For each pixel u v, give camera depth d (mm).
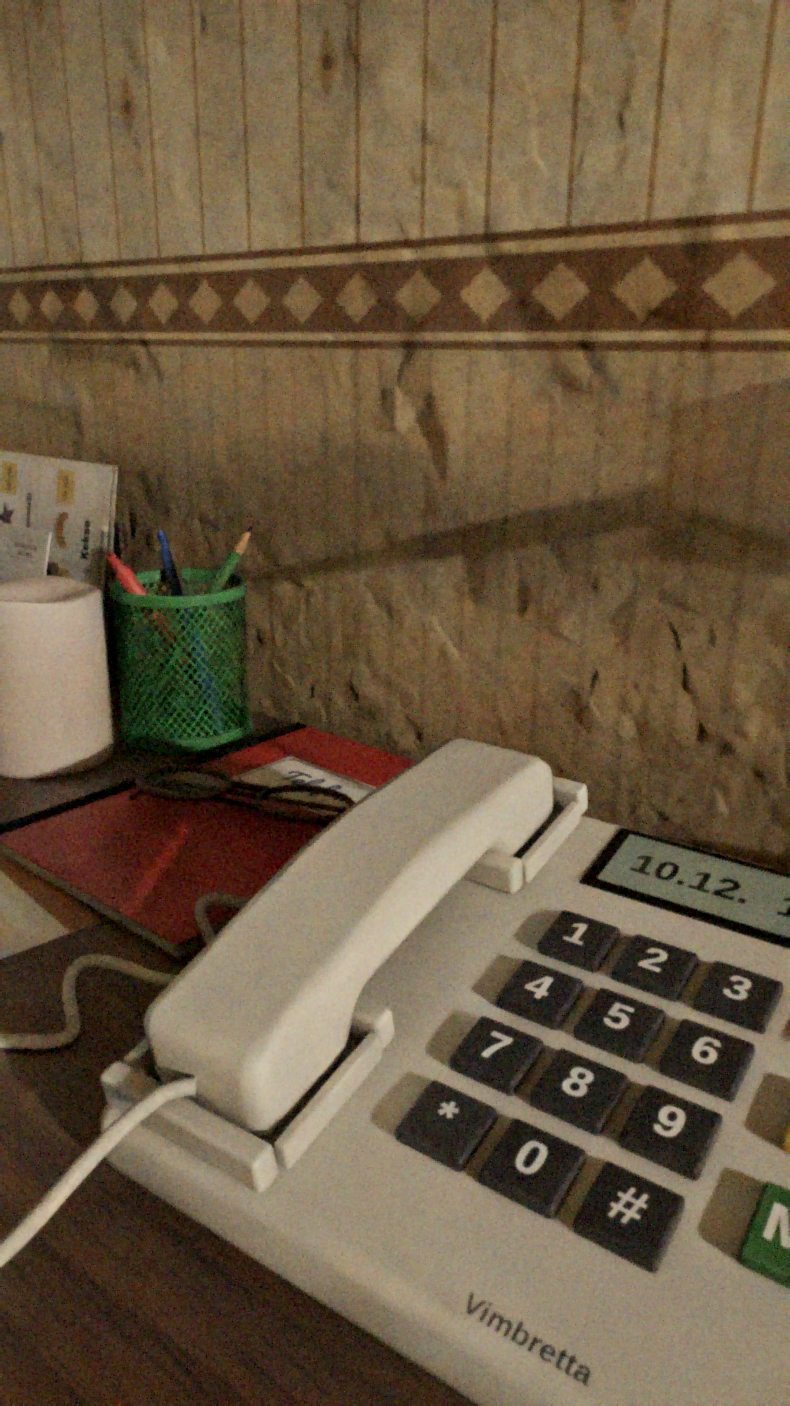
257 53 575
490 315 517
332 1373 244
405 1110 282
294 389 618
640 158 450
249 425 651
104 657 592
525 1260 241
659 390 468
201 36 599
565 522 517
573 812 386
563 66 463
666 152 442
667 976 312
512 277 504
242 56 583
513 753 383
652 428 475
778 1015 299
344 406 595
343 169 555
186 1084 275
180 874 456
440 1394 240
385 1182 262
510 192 494
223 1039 270
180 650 592
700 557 475
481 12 482
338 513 619
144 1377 243
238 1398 238
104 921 433
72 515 743
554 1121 274
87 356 745
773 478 444
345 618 636
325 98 552
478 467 544
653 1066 287
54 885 461
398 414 570
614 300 472
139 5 626
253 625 696
